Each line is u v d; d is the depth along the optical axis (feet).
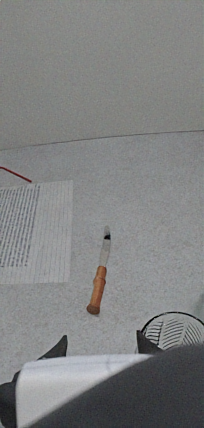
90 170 2.410
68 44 2.250
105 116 2.608
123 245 1.775
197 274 1.490
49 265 1.816
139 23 2.009
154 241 1.732
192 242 1.646
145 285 1.542
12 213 2.258
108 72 2.339
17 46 2.337
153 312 1.420
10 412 0.705
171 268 1.567
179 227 1.752
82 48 2.249
